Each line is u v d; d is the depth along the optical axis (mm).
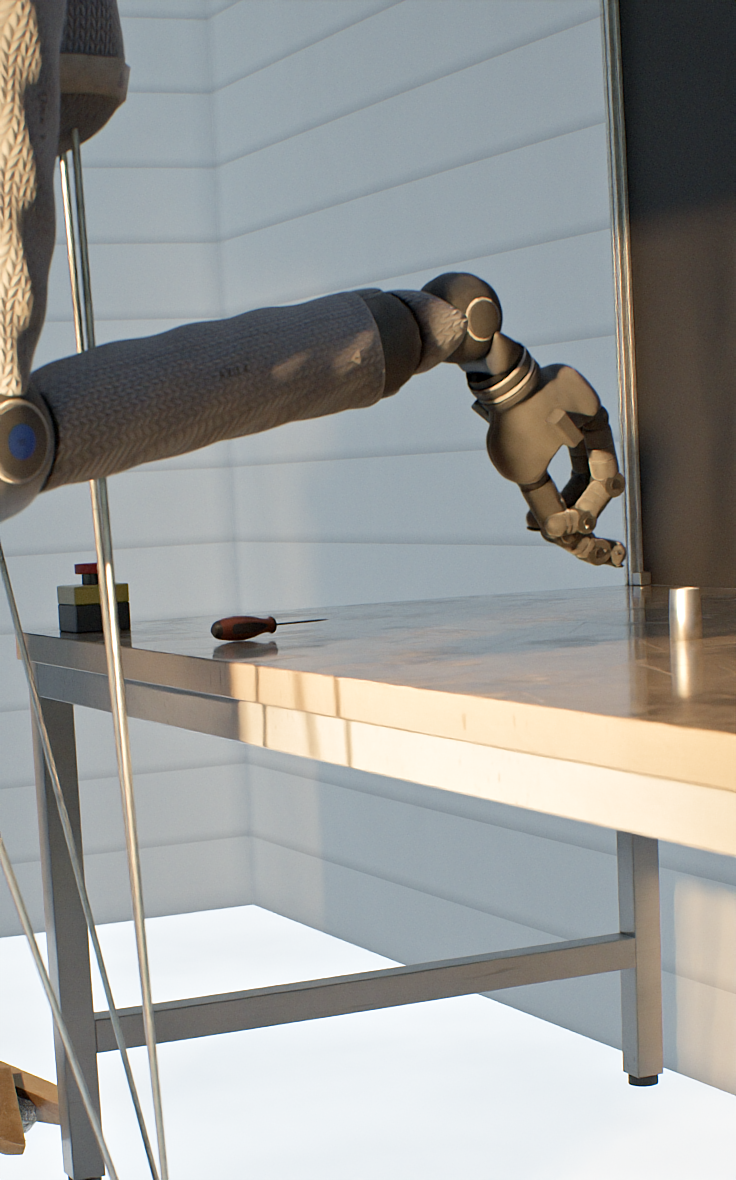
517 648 2022
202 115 4311
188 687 2140
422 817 3793
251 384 1622
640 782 1429
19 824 4320
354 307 1722
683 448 2888
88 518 4309
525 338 3299
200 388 1582
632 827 1444
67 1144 2730
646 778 1422
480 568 3508
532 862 3455
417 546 3702
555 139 3154
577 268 3141
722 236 2750
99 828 4391
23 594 4271
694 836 1378
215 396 1592
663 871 3109
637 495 2992
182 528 4394
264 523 4289
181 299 4338
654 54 2837
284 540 4209
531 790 1563
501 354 1812
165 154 4288
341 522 3966
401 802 3862
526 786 1569
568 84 3103
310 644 2196
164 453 1591
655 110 2852
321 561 4063
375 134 3677
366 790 3989
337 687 1823
